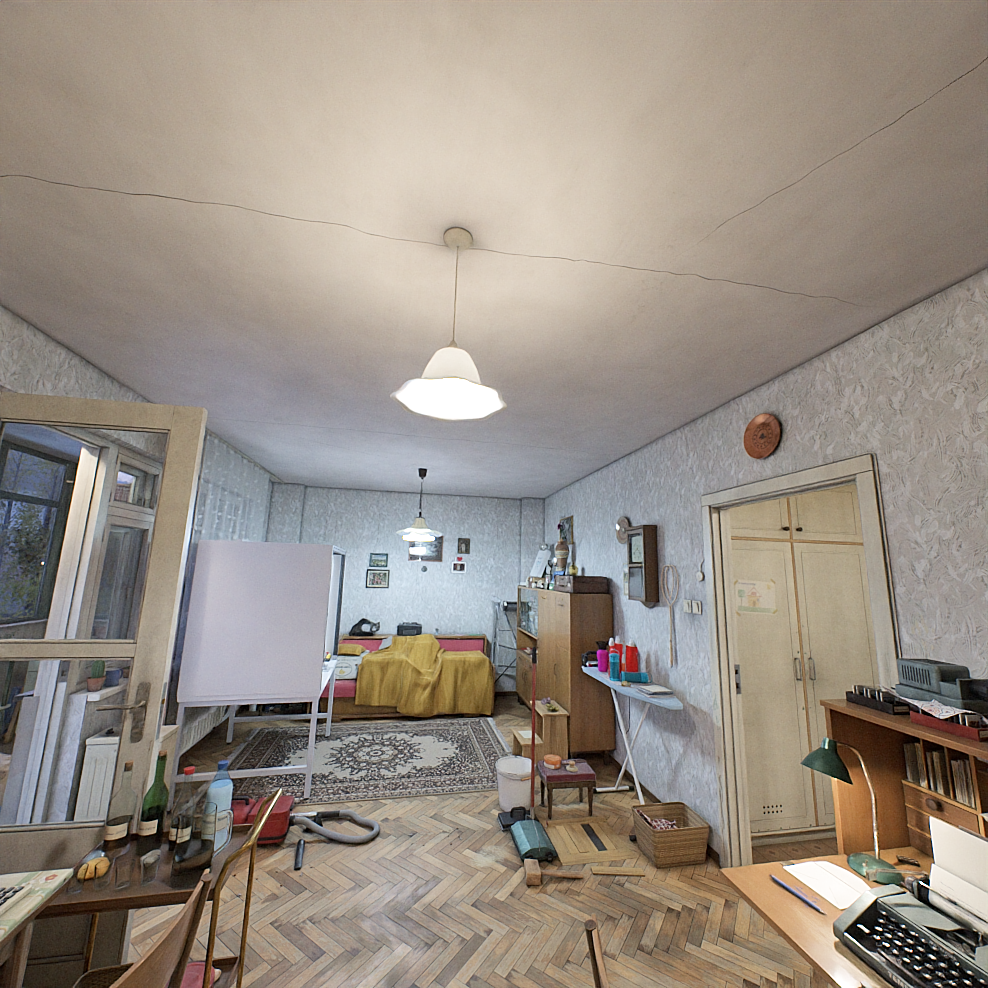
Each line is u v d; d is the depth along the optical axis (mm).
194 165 1131
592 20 814
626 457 3757
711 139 1028
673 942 1900
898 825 1378
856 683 2869
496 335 1903
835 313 1688
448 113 986
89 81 941
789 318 1728
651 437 3247
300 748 3808
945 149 1039
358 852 2446
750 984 1713
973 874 965
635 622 3452
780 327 1792
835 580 2968
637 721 3338
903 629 1598
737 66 880
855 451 1811
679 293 1590
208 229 1345
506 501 6052
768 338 1877
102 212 1290
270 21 829
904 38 829
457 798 3055
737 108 959
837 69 882
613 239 1342
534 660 2700
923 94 924
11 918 1019
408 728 4358
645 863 2418
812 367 2032
